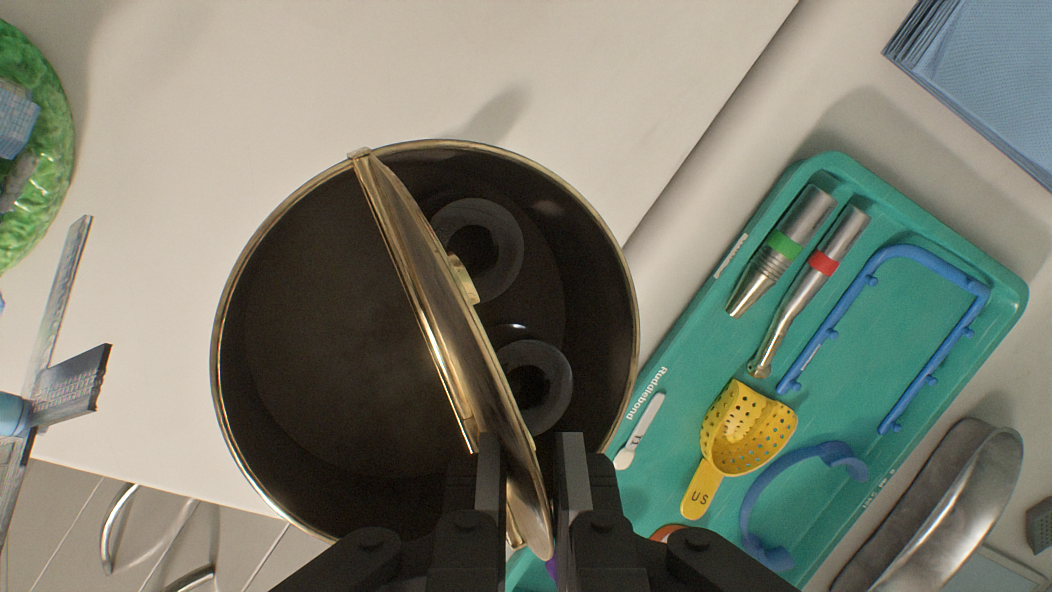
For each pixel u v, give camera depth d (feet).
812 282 1.952
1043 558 2.985
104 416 1.548
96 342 1.486
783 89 1.783
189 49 1.343
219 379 0.800
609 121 1.660
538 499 0.712
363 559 0.632
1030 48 1.856
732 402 2.019
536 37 1.535
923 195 2.047
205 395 1.600
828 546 2.382
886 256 2.039
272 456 0.886
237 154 1.435
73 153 1.340
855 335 2.152
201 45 1.347
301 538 2.484
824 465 2.328
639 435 2.015
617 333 0.940
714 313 1.953
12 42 1.231
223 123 1.407
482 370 0.703
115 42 1.304
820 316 2.079
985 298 2.203
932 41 1.764
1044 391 2.565
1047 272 2.334
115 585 3.196
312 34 1.398
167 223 1.443
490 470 0.741
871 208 1.987
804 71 1.778
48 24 1.263
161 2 1.303
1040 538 2.841
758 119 1.795
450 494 0.734
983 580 2.860
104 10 1.281
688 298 1.923
